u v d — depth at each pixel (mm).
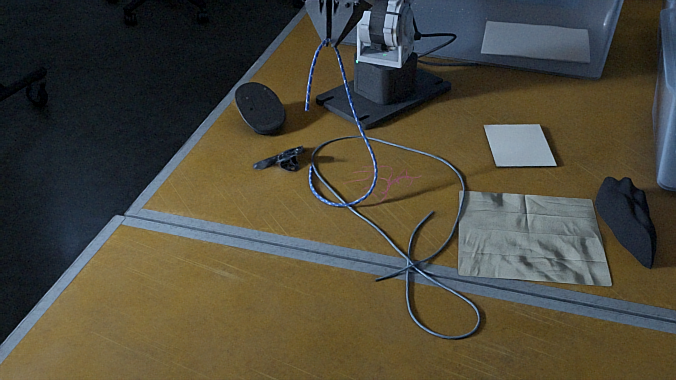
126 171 2848
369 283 1005
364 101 1362
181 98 3282
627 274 1018
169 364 896
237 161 1231
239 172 1207
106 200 2706
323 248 1061
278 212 1125
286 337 929
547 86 1427
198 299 982
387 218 1114
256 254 1051
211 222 1108
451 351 911
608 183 1128
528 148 1252
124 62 3550
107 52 3632
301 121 1329
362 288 997
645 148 1260
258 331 937
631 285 1001
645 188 1171
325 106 1361
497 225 1096
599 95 1400
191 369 890
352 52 1540
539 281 1007
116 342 923
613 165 1221
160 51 3639
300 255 1050
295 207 1135
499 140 1271
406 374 884
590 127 1312
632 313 964
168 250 1058
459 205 1136
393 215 1119
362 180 1189
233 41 3724
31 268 2423
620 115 1343
